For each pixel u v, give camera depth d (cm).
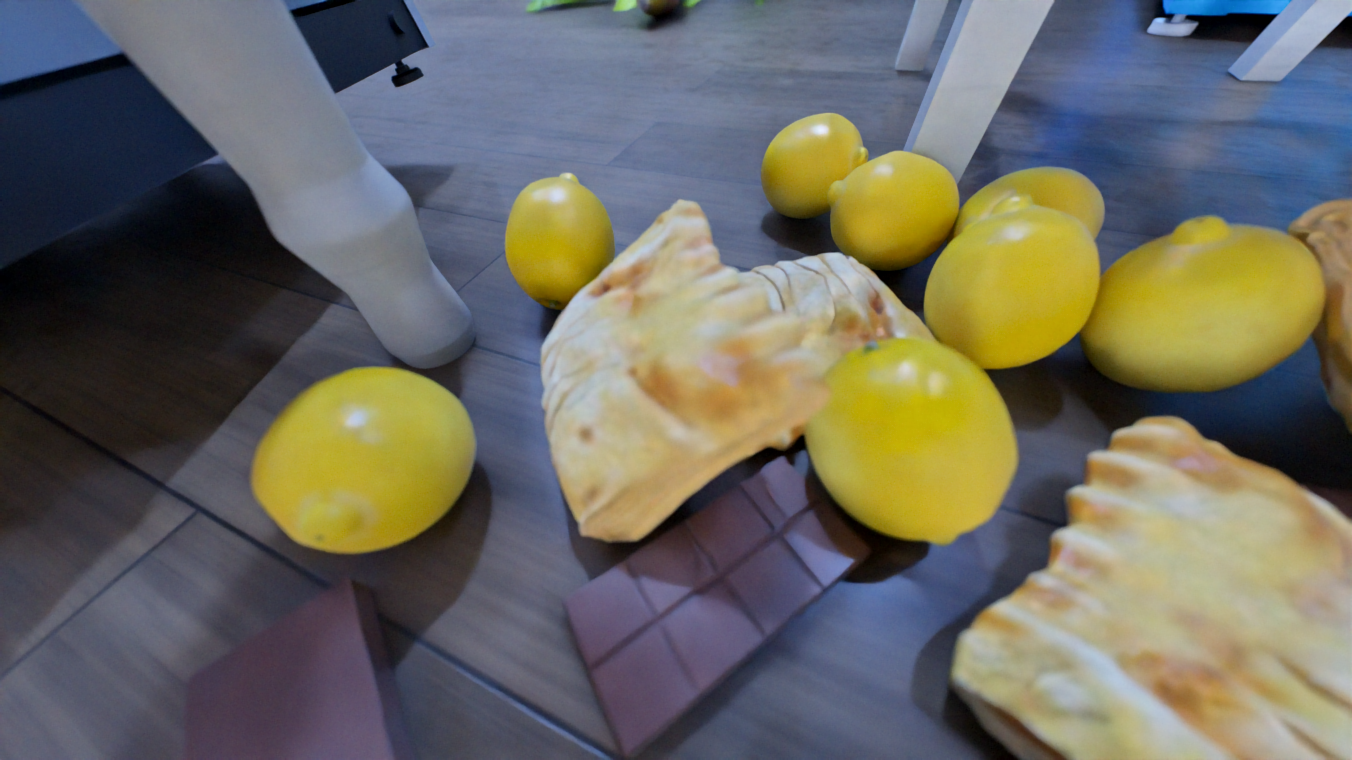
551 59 64.5
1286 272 12.8
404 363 21.1
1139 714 8.8
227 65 10.9
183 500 16.6
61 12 14.6
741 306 11.3
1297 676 8.6
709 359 10.2
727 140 38.9
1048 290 14.5
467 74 60.8
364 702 10.9
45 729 11.9
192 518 16.0
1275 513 10.1
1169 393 17.6
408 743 11.1
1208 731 8.6
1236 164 30.8
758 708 11.4
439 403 13.4
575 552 14.4
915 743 10.8
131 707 12.1
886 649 12.1
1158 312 14.5
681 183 33.3
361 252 15.3
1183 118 37.0
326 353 21.9
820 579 12.3
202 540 15.4
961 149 22.4
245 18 10.8
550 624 13.0
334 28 25.2
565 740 11.2
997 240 15.2
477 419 18.5
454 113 48.6
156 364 22.0
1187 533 10.6
